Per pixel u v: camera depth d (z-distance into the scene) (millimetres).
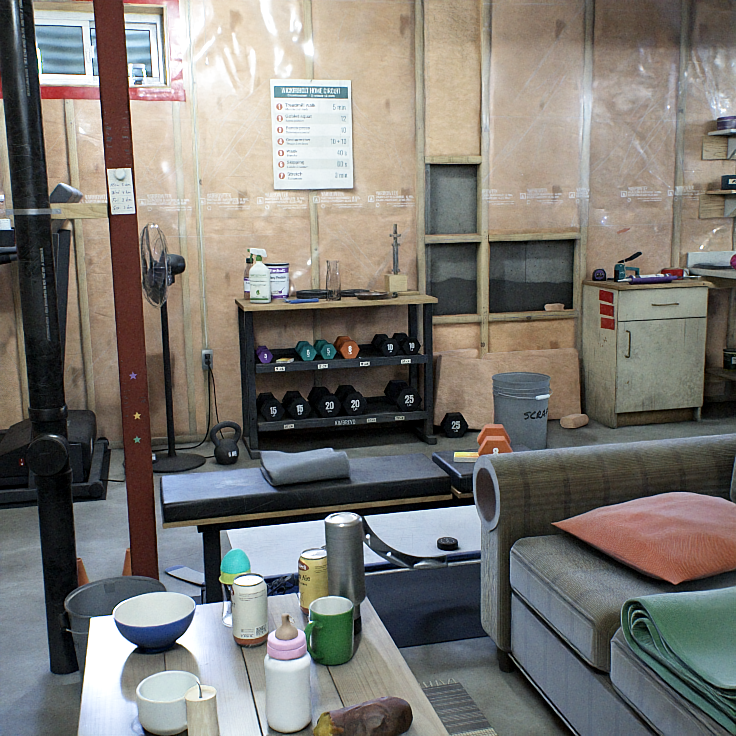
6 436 4392
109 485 4242
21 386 4735
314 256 4991
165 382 4499
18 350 4703
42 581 3156
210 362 4877
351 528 1670
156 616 1750
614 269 5188
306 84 4812
